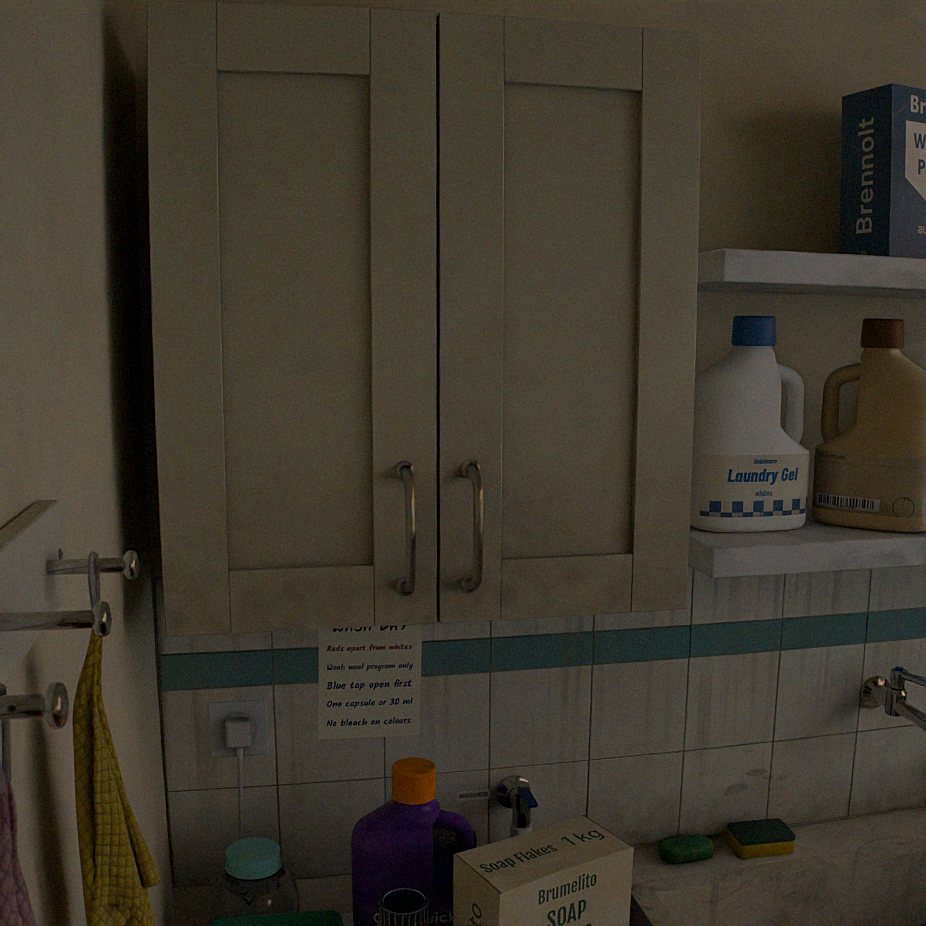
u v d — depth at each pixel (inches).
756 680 60.57
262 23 38.44
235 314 40.34
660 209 42.65
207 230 39.32
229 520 41.59
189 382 40.12
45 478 27.39
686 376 44.05
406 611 43.32
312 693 55.39
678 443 44.47
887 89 49.24
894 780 63.89
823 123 56.12
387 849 48.52
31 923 16.20
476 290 41.72
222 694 54.45
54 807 26.60
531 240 42.13
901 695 59.41
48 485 27.77
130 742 42.29
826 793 62.96
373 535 42.57
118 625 40.39
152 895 46.66
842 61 55.76
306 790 56.21
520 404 43.16
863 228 51.88
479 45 40.14
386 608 43.13
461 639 56.60
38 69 26.50
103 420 38.11
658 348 43.61
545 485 43.94
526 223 41.98
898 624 61.97
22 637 21.42
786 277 46.75
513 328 42.58
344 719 55.94
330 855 57.11
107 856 24.33
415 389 41.89
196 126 38.60
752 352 51.12
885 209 50.24
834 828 62.47
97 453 36.51
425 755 57.22
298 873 56.92
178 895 56.07
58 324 29.61
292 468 41.75
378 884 48.83
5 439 23.05
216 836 55.64
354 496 42.43
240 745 54.02
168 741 54.29
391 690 56.19
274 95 39.26
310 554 42.46
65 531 30.04
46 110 27.69
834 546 49.48
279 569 42.01
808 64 55.40
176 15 37.77
